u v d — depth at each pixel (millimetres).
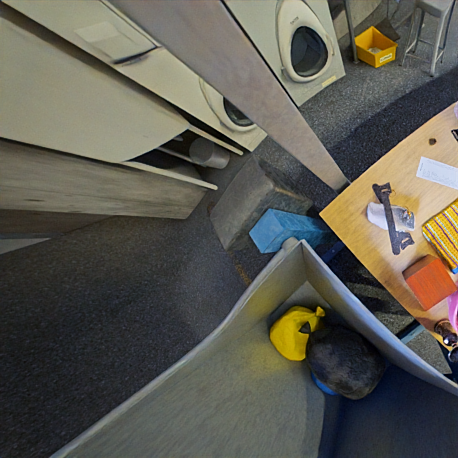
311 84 1231
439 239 446
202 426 462
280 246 367
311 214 584
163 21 82
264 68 107
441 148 472
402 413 551
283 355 791
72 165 894
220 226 288
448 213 452
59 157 874
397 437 485
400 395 667
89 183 950
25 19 707
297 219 415
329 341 709
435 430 430
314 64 1178
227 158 1348
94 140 788
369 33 1249
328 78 1299
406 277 383
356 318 539
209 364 519
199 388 484
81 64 689
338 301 567
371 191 469
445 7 879
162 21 82
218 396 495
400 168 470
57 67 679
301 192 431
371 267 462
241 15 696
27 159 860
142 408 439
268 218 317
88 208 1025
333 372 604
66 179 923
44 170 889
